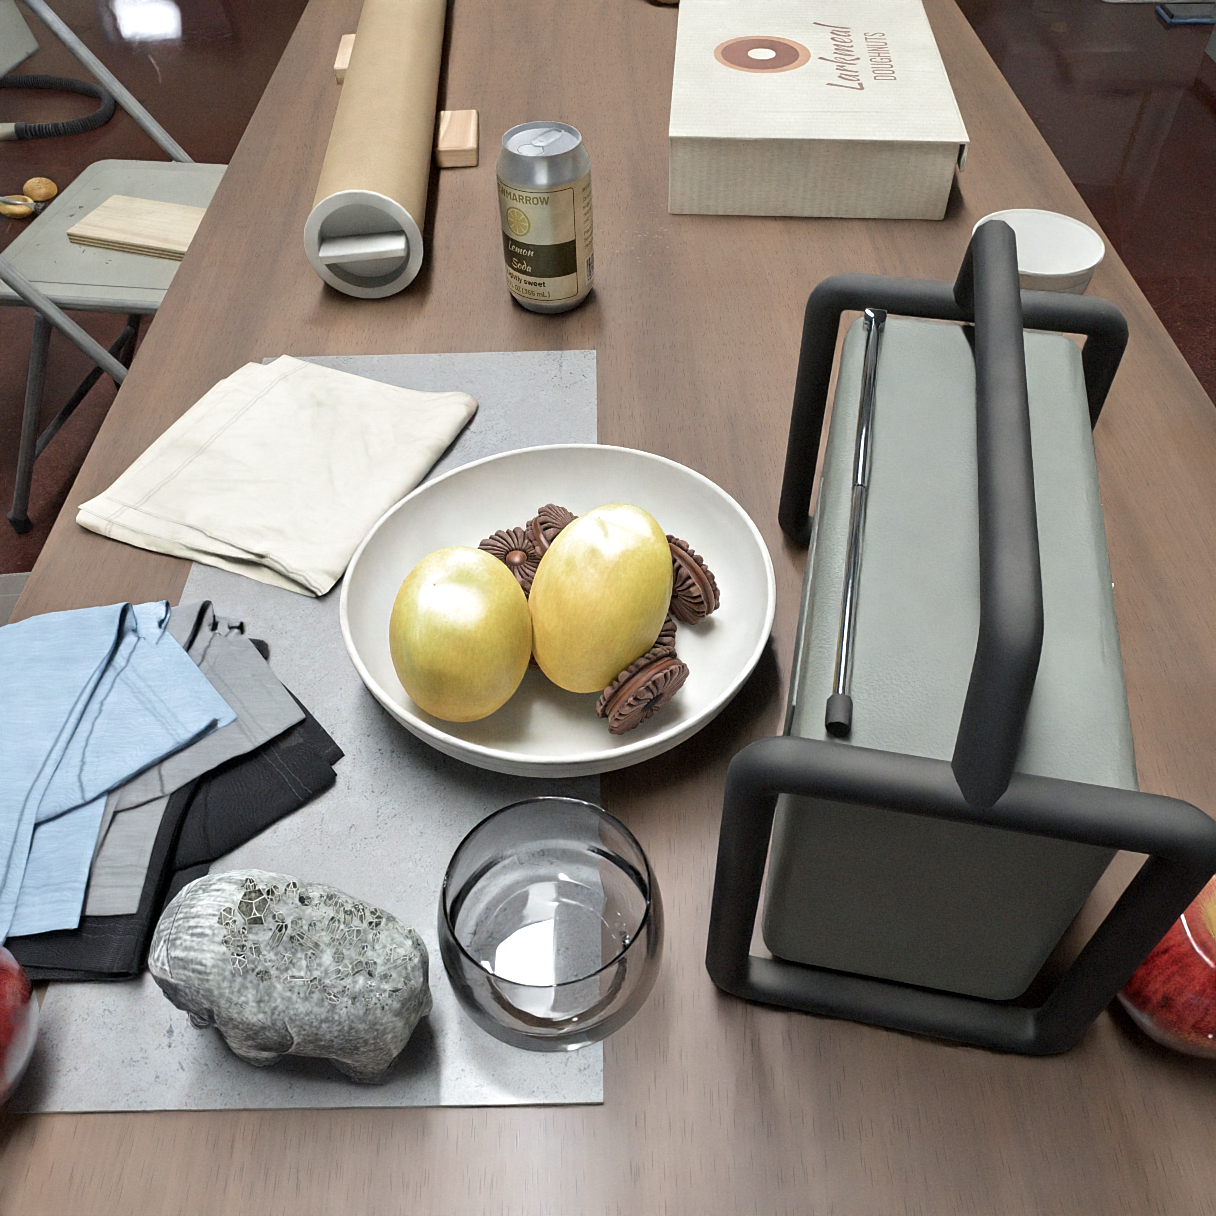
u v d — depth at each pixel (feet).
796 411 1.870
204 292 2.758
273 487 2.186
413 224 2.582
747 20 3.348
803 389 1.827
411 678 1.596
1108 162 8.330
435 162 3.222
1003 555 1.049
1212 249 7.442
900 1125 1.386
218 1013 1.269
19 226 7.942
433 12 3.481
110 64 9.976
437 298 2.718
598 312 2.663
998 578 1.033
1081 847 1.129
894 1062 1.440
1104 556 1.332
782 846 1.286
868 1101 1.407
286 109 3.496
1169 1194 1.325
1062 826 1.043
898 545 1.338
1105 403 2.387
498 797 1.717
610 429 2.353
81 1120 1.406
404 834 1.674
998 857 1.175
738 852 1.203
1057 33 10.094
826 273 2.767
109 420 2.406
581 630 1.601
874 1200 1.328
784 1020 1.480
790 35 3.261
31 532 5.712
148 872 1.577
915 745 1.137
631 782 1.744
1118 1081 1.417
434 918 1.579
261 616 1.987
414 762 1.764
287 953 1.259
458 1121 1.399
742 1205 1.327
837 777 1.073
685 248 2.862
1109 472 2.232
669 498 2.014
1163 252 7.424
